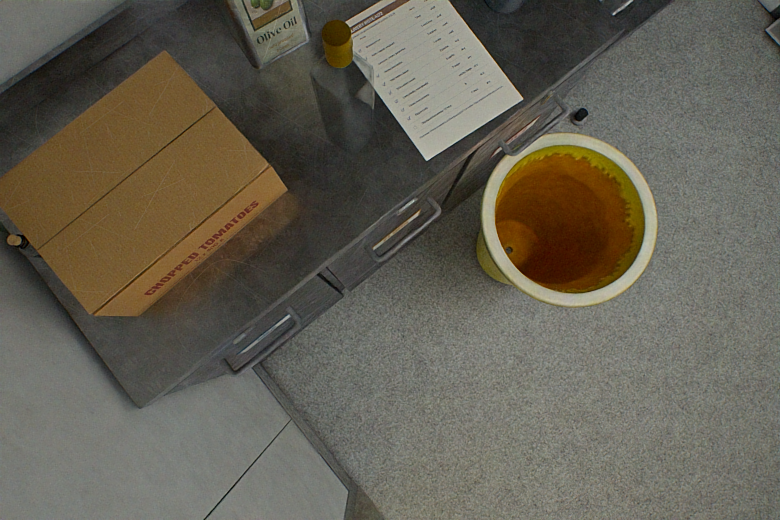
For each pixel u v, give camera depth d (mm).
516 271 1081
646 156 1705
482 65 812
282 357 1568
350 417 1550
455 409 1564
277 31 742
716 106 1741
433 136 792
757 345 1627
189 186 638
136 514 590
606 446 1565
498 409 1569
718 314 1637
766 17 1798
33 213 626
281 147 784
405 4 823
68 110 780
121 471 621
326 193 776
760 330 1635
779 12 1768
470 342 1595
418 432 1551
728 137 1726
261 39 736
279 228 766
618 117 1721
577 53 825
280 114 791
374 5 820
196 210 634
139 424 732
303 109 794
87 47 754
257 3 663
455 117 798
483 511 1525
